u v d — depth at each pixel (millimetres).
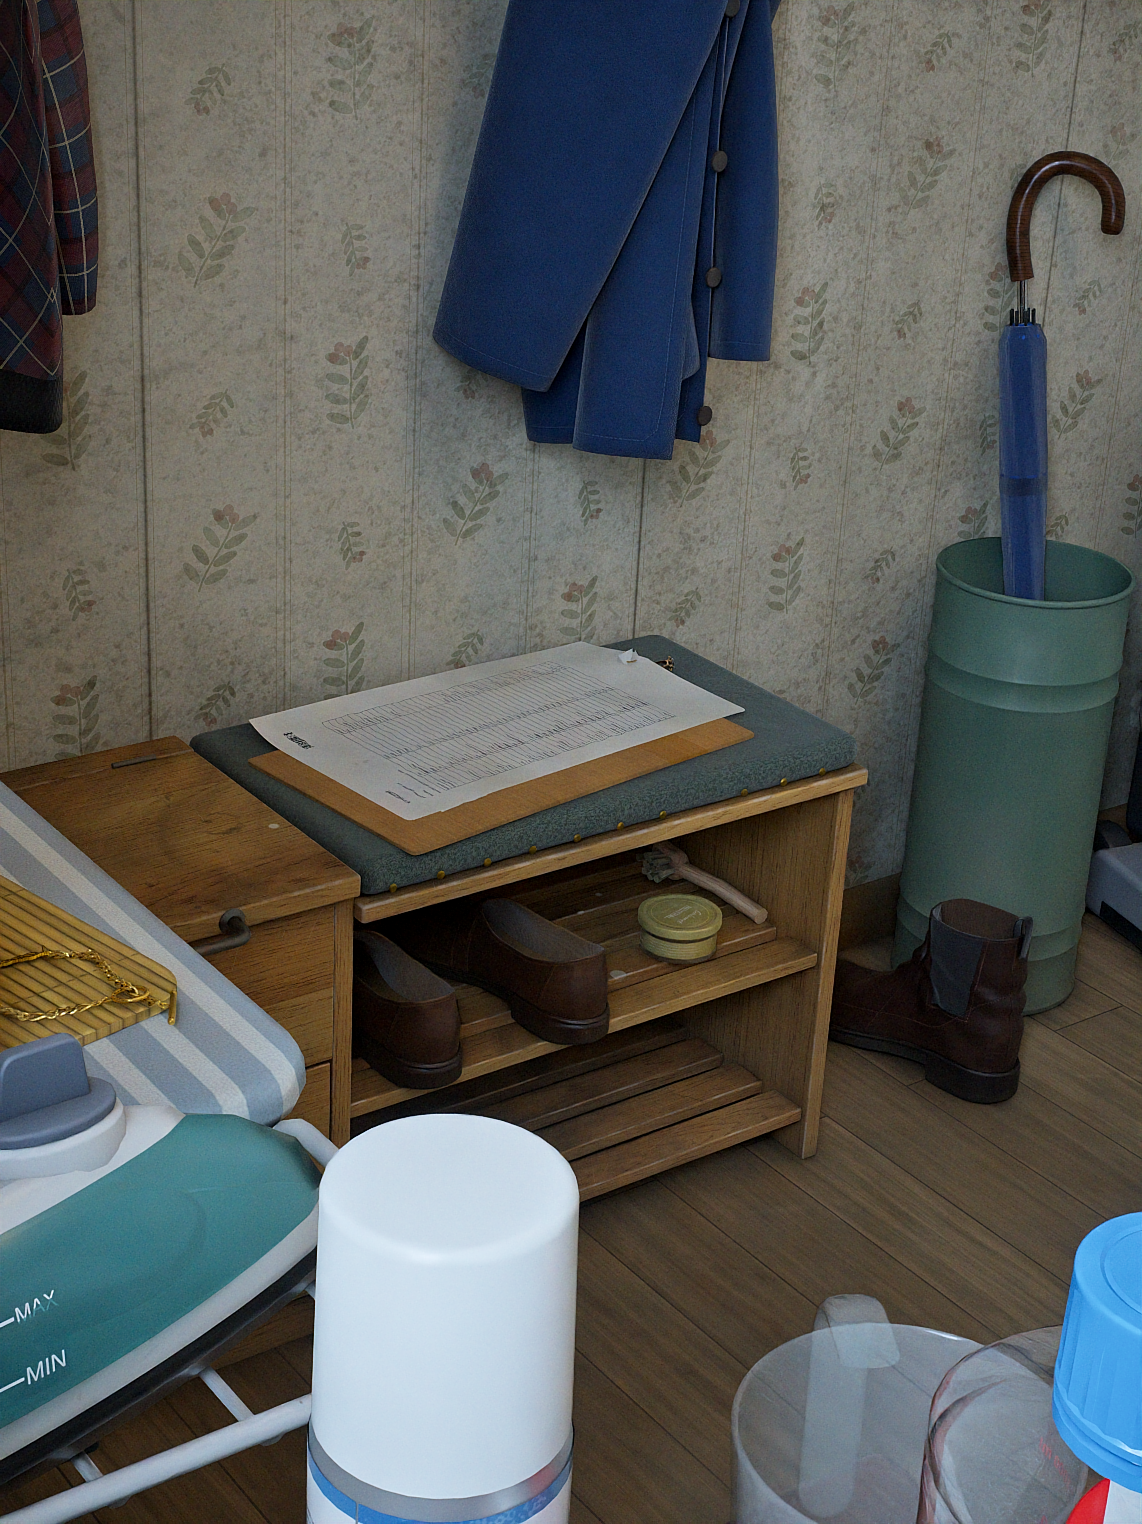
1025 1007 2658
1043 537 2605
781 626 2554
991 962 2433
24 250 1772
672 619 2459
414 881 1951
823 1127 2438
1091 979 2747
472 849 1974
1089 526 2789
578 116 2015
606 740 2150
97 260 1875
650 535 2401
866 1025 2572
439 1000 2014
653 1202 2304
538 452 2282
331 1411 449
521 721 2180
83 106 1811
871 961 2760
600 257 2050
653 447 2117
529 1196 441
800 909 2305
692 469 2403
